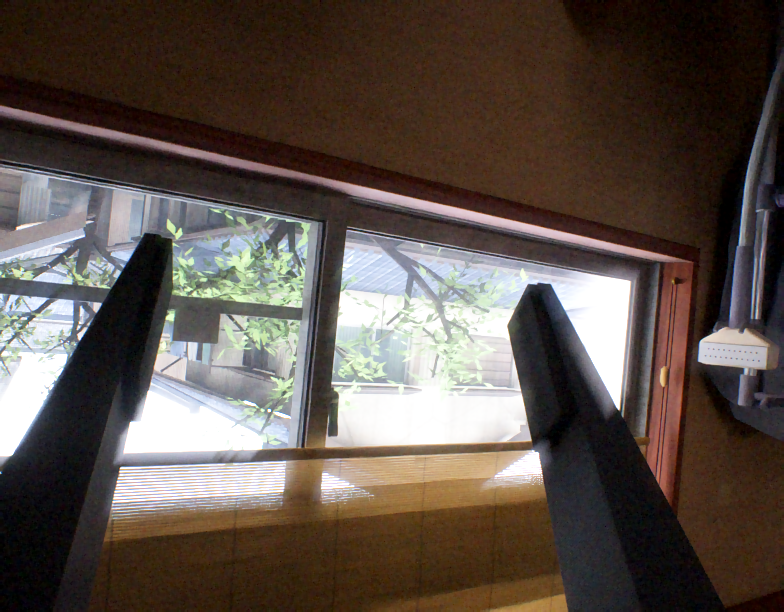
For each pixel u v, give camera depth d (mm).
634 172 1441
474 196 1165
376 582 1114
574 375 124
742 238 1263
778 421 1476
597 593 104
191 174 970
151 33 870
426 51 1120
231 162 951
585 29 1339
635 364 1616
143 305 115
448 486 1211
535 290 140
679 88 1524
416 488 1170
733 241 1535
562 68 1305
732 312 1263
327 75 1017
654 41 1467
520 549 1318
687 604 95
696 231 1580
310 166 986
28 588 78
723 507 1691
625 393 1598
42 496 86
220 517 971
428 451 1176
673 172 1521
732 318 1261
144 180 933
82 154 887
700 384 1611
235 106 938
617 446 113
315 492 1058
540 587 1338
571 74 1320
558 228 1287
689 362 1550
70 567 83
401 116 1096
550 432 124
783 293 1498
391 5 1078
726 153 1643
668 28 1494
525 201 1260
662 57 1485
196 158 946
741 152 1682
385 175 1060
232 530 978
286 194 1055
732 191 1663
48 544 82
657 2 1469
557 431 124
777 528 1857
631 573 97
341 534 1085
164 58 881
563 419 121
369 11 1055
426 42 1119
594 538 107
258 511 1005
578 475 115
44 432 93
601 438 114
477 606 1248
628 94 1421
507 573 1284
